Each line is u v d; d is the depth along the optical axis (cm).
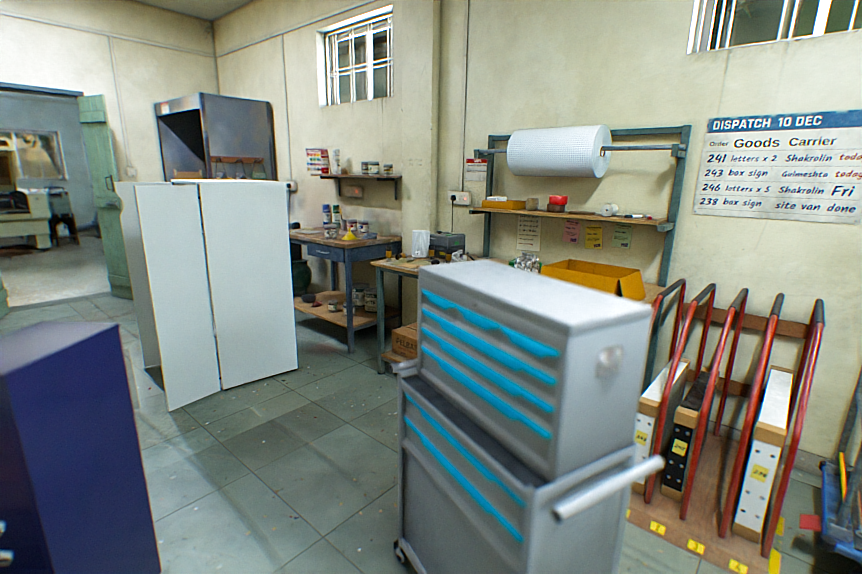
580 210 259.8
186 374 254.0
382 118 353.5
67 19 411.7
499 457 100.3
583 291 106.7
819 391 201.3
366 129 368.1
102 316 411.4
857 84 175.8
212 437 228.2
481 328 108.6
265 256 275.7
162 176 494.5
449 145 314.4
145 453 214.4
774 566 157.6
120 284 461.4
